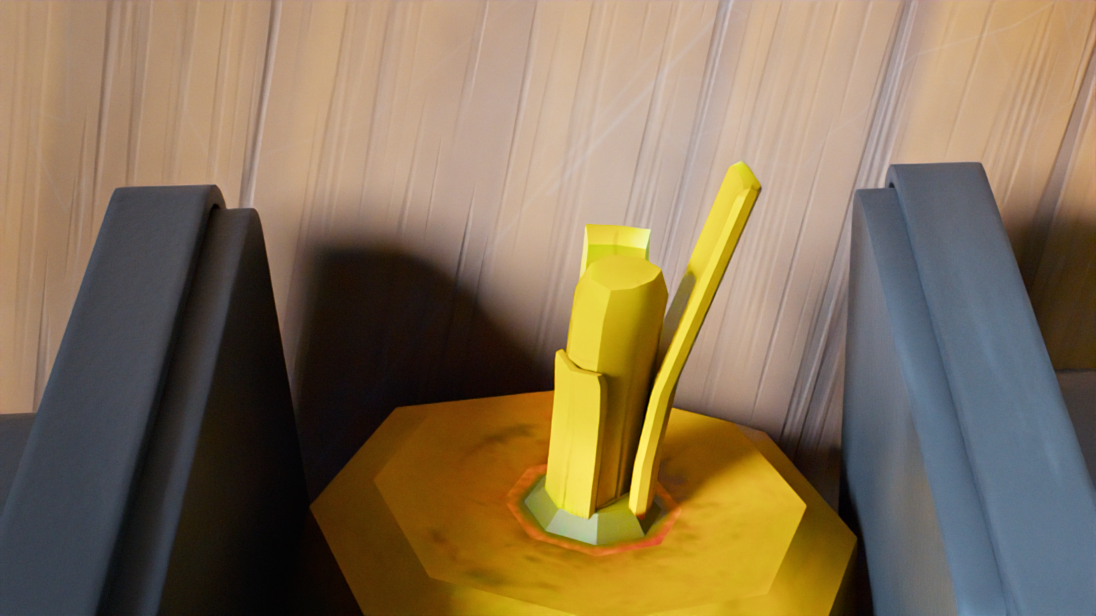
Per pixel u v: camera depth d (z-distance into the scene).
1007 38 0.117
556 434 0.105
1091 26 0.117
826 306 0.123
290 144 0.114
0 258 0.115
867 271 0.106
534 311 0.121
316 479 0.124
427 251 0.118
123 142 0.112
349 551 0.102
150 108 0.112
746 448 0.115
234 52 0.111
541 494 0.107
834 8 0.114
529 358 0.122
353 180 0.115
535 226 0.118
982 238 0.102
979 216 0.104
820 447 0.128
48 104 0.111
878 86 0.117
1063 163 0.121
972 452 0.088
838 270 0.122
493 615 0.098
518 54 0.113
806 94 0.117
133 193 0.103
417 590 0.098
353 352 0.121
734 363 0.124
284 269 0.117
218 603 0.092
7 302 0.116
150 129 0.112
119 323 0.093
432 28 0.112
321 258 0.117
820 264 0.122
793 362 0.125
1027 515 0.084
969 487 0.088
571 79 0.114
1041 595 0.080
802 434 0.127
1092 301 0.126
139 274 0.097
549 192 0.117
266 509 0.105
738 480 0.112
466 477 0.108
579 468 0.104
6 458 0.098
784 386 0.126
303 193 0.115
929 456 0.089
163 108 0.112
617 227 0.105
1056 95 0.119
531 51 0.113
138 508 0.085
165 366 0.092
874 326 0.104
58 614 0.078
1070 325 0.126
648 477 0.106
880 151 0.119
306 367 0.121
